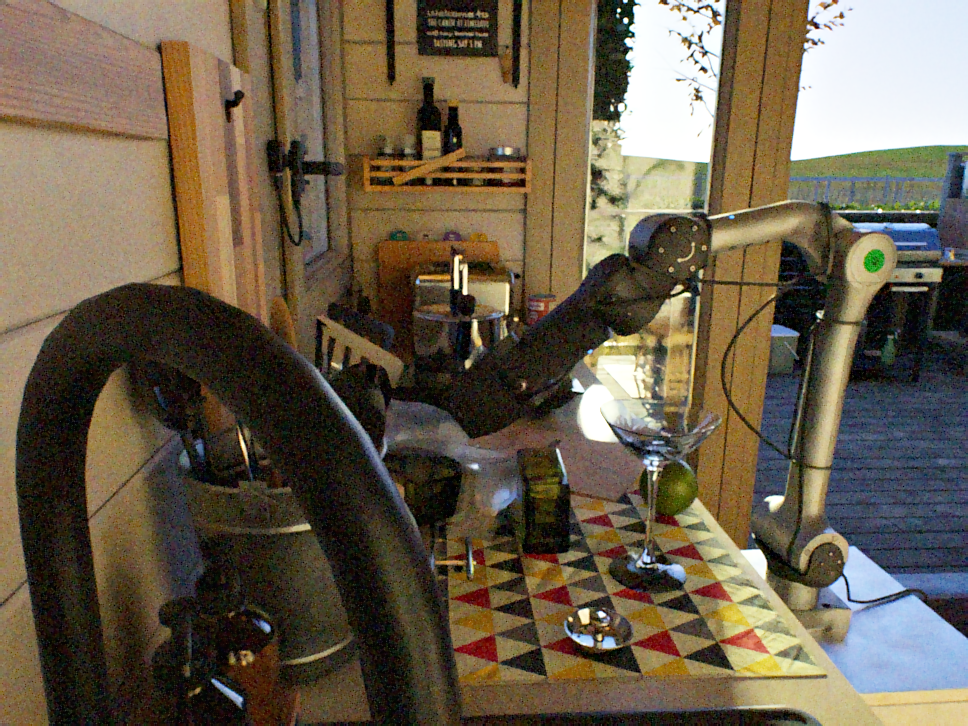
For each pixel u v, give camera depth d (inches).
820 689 24.06
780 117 79.17
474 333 52.07
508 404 32.70
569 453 43.72
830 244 31.50
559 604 28.49
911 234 187.17
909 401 178.69
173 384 22.70
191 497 22.36
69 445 10.87
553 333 31.26
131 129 20.09
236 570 17.61
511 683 24.03
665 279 29.79
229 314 7.78
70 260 18.26
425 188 74.30
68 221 18.19
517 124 78.09
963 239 202.67
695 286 30.65
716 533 34.49
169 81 24.25
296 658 23.55
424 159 75.08
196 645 16.14
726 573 30.92
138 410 22.40
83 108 17.38
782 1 76.20
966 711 32.17
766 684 24.24
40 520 11.22
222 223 27.58
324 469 6.90
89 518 19.65
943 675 32.57
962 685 31.96
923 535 110.92
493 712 22.77
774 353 200.93
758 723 22.19
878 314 243.35
